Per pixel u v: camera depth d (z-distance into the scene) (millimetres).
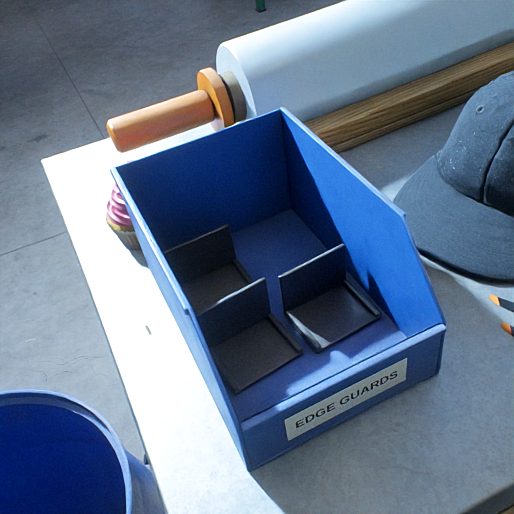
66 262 1832
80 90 2716
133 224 470
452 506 337
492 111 468
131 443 1337
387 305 429
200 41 2972
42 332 1625
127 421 1380
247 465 358
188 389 416
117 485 940
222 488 360
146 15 3310
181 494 361
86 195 611
